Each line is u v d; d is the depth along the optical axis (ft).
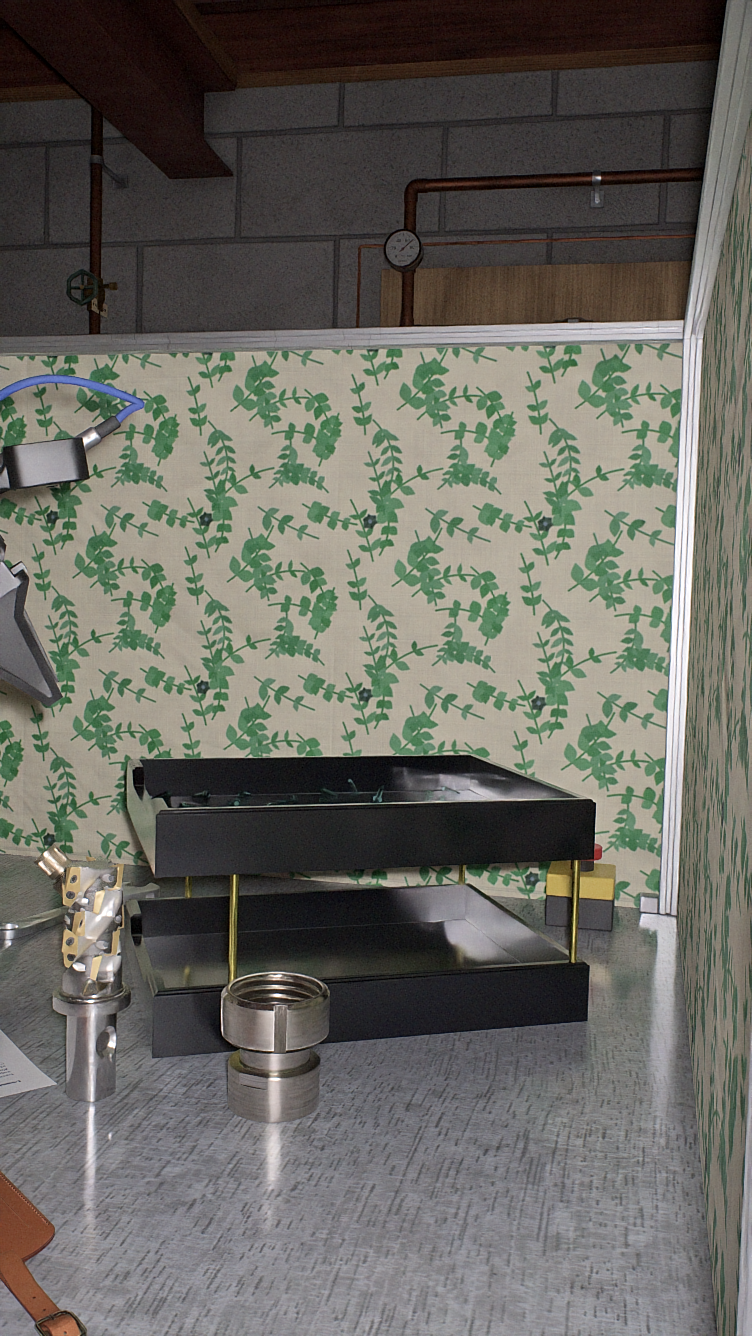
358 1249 1.941
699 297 3.468
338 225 7.353
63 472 2.260
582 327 4.028
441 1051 2.796
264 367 4.360
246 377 4.378
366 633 4.328
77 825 4.639
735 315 2.321
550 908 3.889
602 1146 2.332
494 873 4.270
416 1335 1.720
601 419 4.094
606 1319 1.771
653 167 6.962
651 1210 2.092
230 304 7.515
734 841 1.813
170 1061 2.692
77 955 2.473
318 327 7.411
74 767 4.628
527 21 7.558
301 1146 2.297
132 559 4.522
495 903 3.570
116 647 4.558
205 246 7.526
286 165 7.397
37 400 4.575
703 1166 2.199
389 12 7.728
